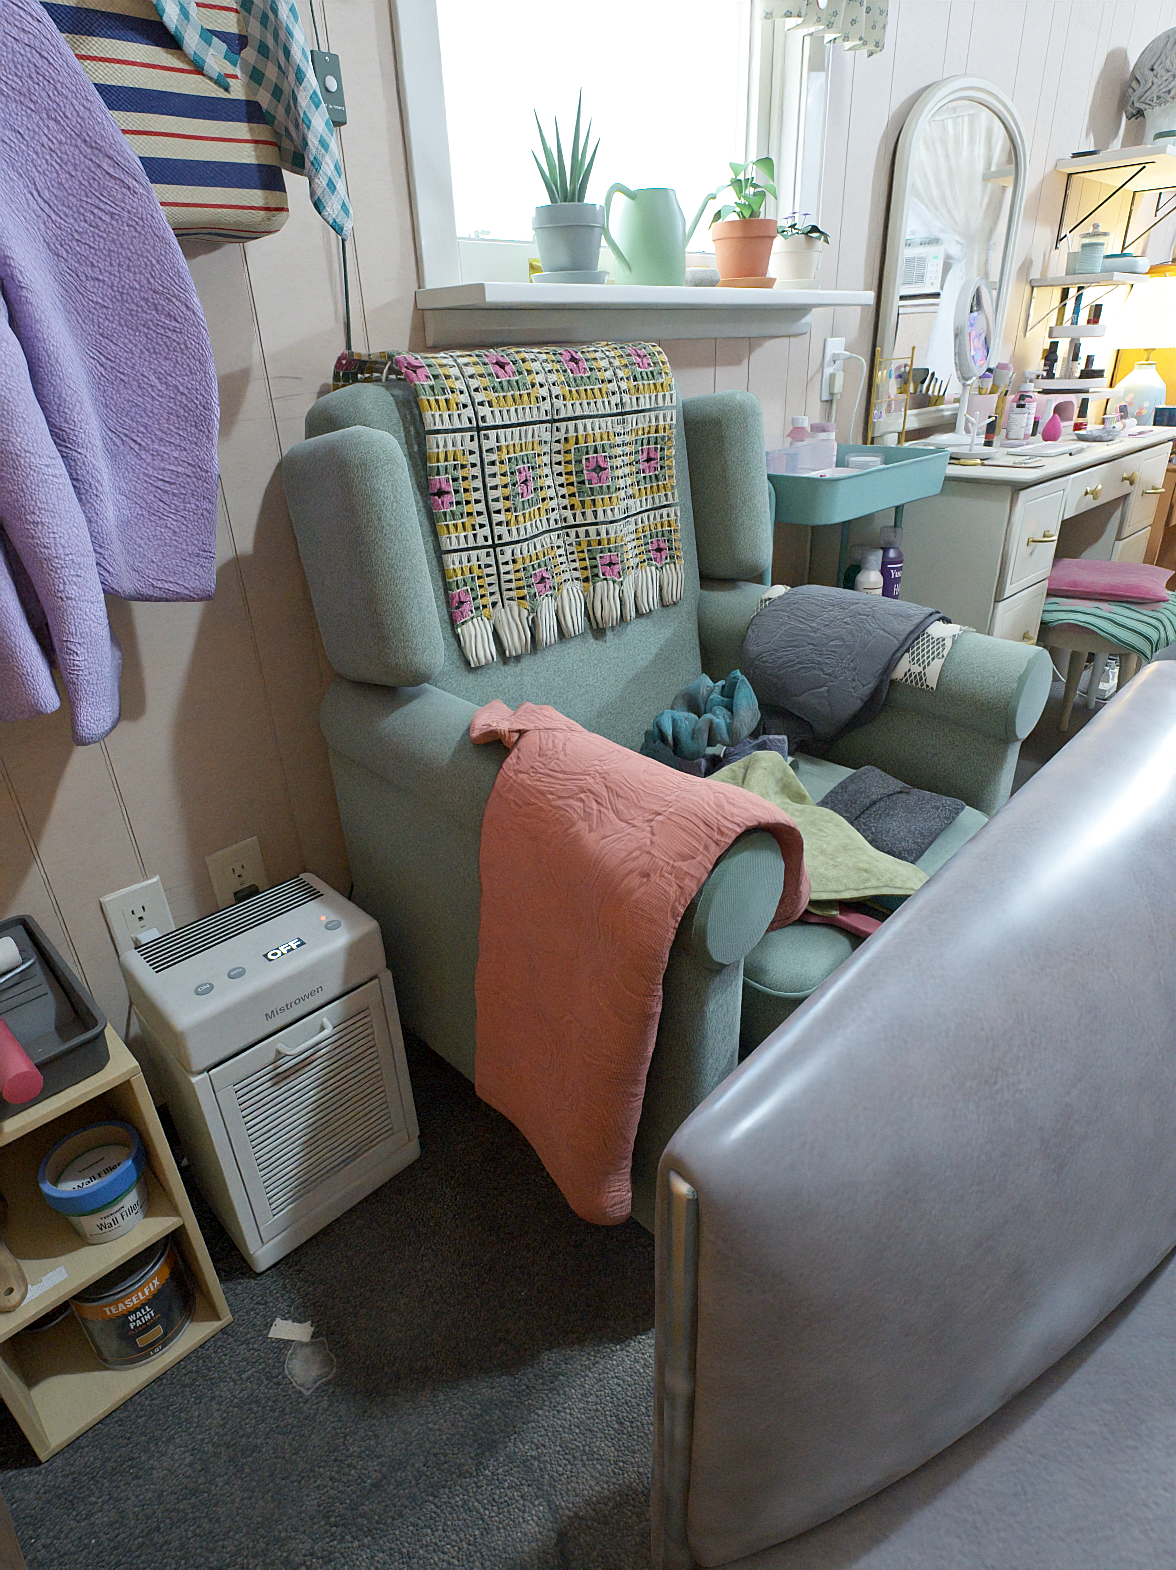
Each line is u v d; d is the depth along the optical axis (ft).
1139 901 1.544
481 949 2.871
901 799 3.519
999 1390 1.338
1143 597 5.916
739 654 4.357
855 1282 1.082
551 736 2.613
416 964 3.578
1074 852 1.569
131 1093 2.705
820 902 2.938
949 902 1.396
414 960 3.578
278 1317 3.240
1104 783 1.770
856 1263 1.075
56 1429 2.873
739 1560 1.419
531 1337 3.143
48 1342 3.132
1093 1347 1.572
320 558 3.038
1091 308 7.605
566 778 2.476
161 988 2.940
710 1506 1.259
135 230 2.504
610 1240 3.474
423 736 2.964
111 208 2.471
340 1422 2.912
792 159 4.945
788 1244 1.021
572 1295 3.277
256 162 2.725
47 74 2.298
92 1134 2.913
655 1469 1.329
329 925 3.219
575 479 3.656
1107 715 2.057
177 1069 2.995
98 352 2.617
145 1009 3.038
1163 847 1.671
